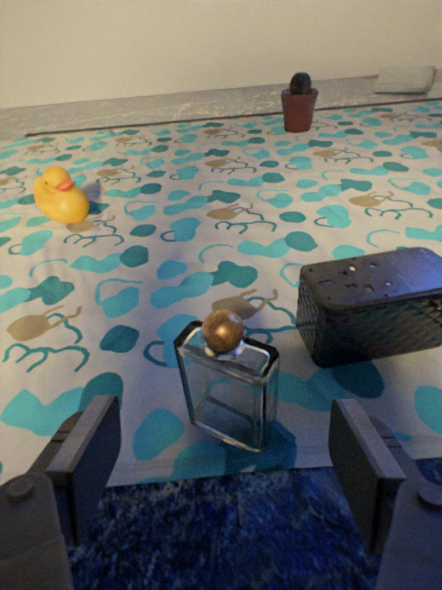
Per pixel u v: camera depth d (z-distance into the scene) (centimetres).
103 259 36.3
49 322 29.6
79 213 42.2
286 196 44.6
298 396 22.5
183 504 18.3
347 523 17.1
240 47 93.4
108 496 18.8
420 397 21.9
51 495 7.7
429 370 23.4
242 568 16.1
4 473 20.1
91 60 93.5
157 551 16.8
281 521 17.4
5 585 5.4
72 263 36.2
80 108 92.6
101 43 91.4
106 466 11.0
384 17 91.0
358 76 98.8
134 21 89.0
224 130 68.2
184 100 91.3
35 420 22.6
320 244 35.7
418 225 37.1
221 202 44.5
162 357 25.8
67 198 41.2
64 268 35.6
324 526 17.1
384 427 10.9
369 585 15.3
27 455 20.8
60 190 40.6
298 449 19.8
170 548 16.9
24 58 92.5
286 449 19.5
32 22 88.1
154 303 30.5
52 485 8.0
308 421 21.1
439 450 19.4
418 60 97.2
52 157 62.9
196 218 41.8
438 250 33.5
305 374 23.8
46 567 5.7
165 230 40.1
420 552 6.5
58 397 23.8
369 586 15.3
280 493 18.4
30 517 7.2
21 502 7.5
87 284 33.3
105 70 95.0
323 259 33.7
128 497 18.7
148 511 18.2
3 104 98.6
